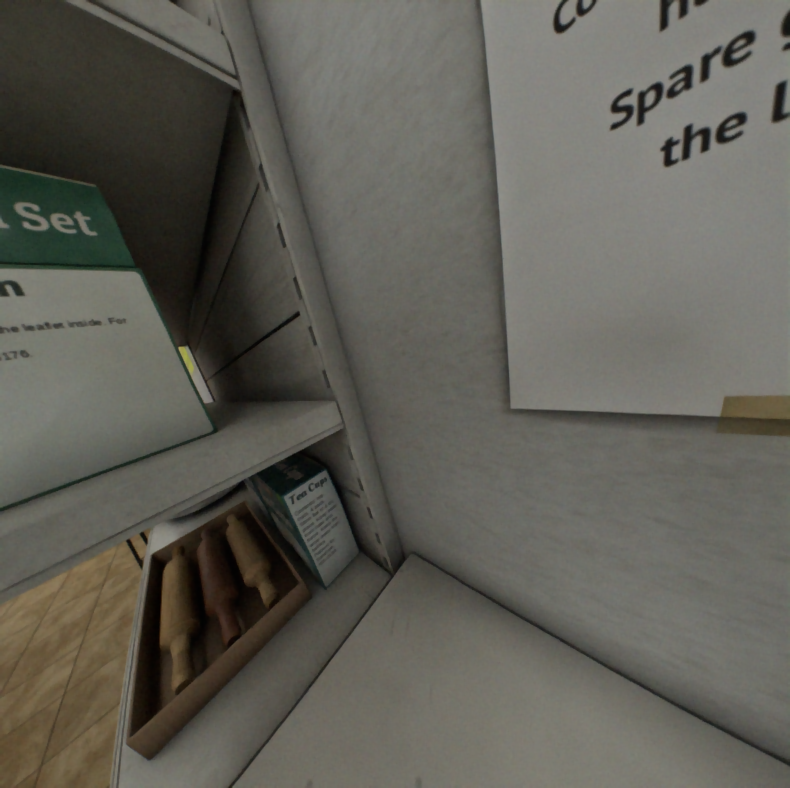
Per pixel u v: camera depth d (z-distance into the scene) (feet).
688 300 0.276
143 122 0.591
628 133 0.258
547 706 0.525
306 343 0.875
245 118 0.612
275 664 0.836
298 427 0.715
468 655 0.656
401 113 0.427
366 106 0.465
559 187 0.316
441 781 0.457
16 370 0.464
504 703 0.548
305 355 0.917
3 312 0.448
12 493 0.463
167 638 0.890
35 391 0.484
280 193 0.647
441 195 0.436
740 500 0.313
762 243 0.225
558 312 0.372
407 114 0.421
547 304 0.378
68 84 0.468
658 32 0.217
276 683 0.779
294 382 1.095
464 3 0.312
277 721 0.683
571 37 0.256
